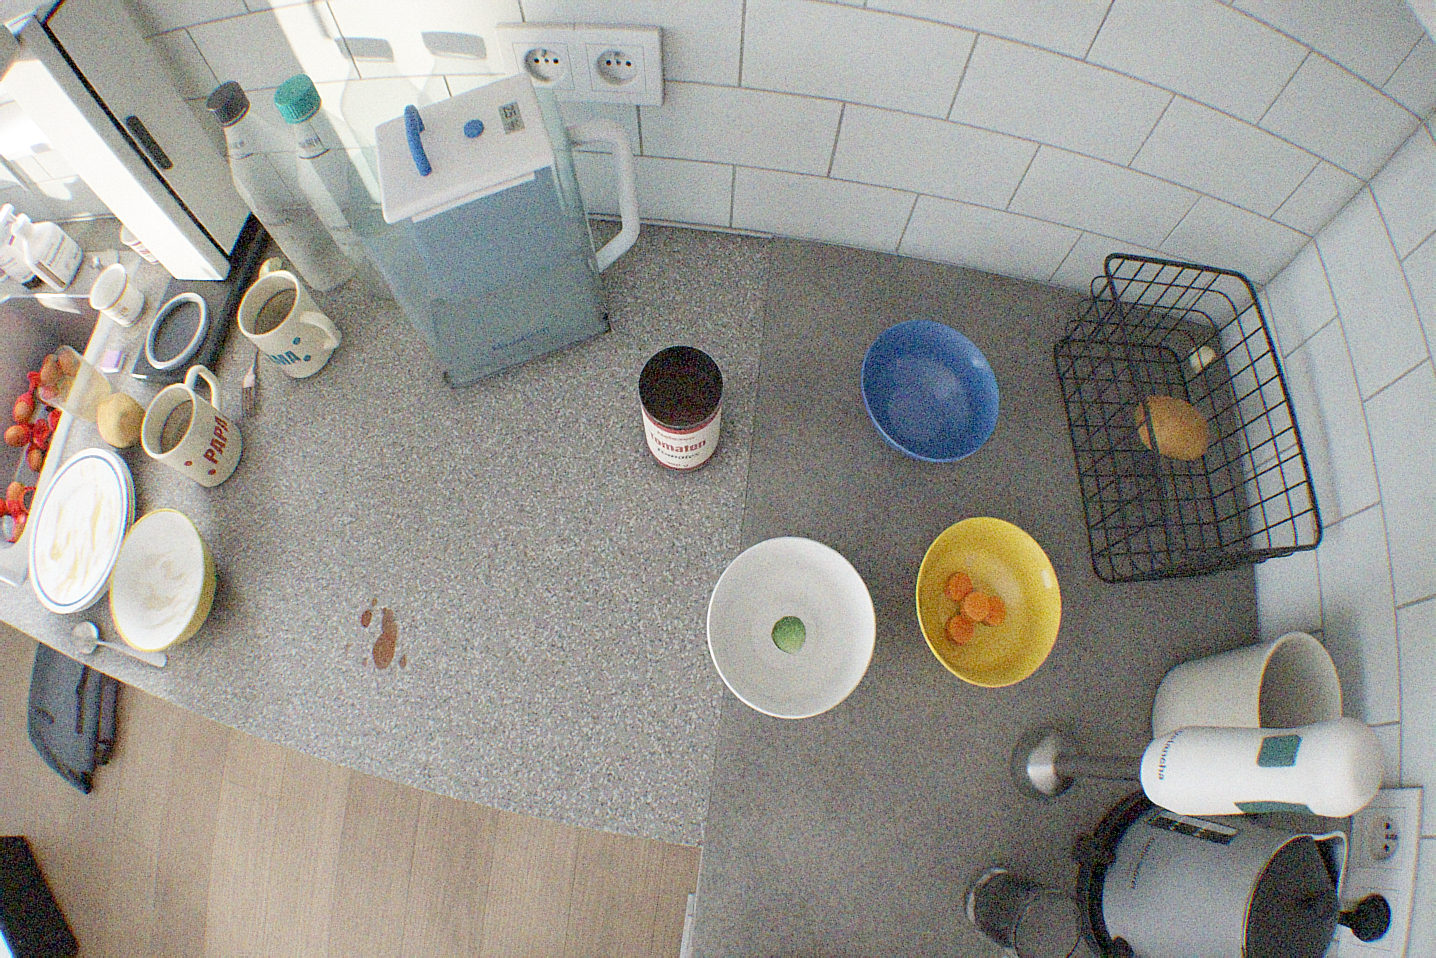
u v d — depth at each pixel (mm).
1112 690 586
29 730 1333
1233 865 366
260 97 609
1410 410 404
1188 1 377
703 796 564
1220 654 522
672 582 628
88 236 800
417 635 610
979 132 565
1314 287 542
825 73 541
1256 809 274
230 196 689
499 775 568
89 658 588
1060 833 543
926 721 583
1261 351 639
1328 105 397
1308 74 381
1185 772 329
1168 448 600
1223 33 388
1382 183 423
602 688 595
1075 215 629
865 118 580
